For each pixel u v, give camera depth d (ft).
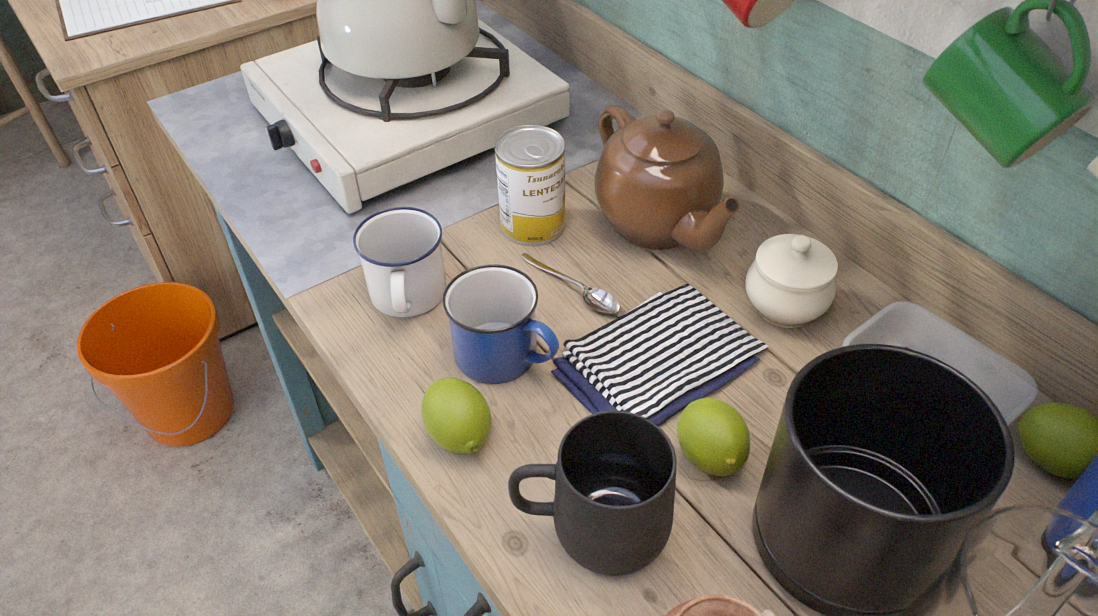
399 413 2.617
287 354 5.010
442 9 3.233
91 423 6.137
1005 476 1.834
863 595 2.013
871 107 2.773
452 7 3.231
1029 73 2.020
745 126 3.219
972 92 2.089
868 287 2.969
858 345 2.101
